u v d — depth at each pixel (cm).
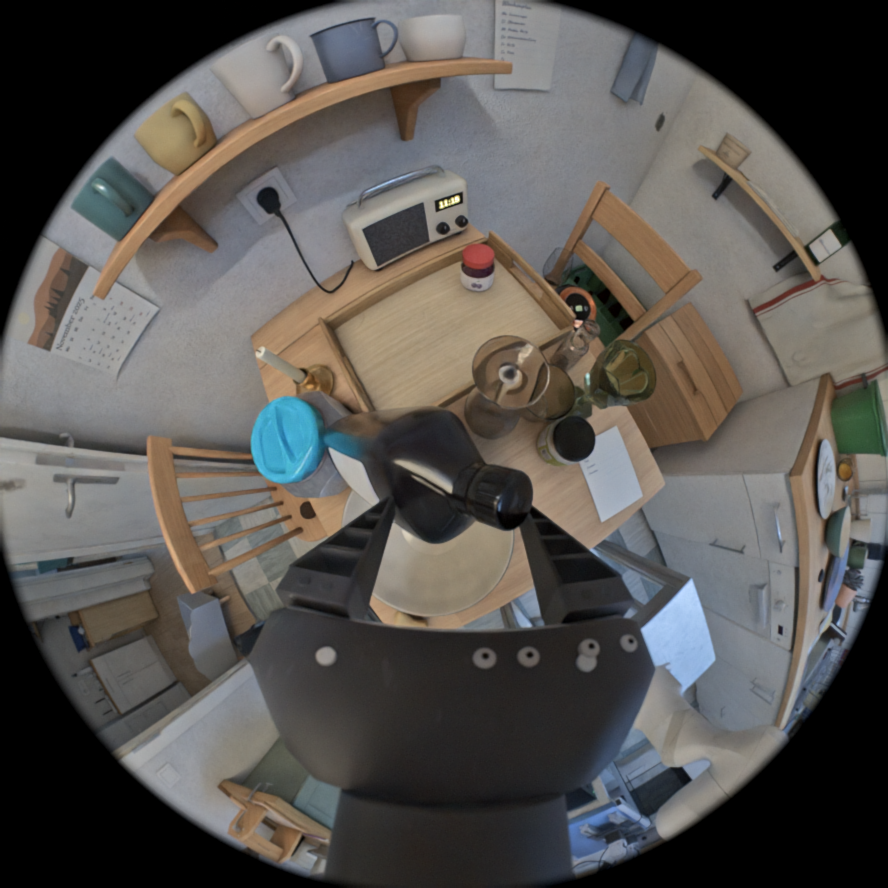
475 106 22.3
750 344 51.7
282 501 74.6
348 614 7.2
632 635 5.4
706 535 60.1
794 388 36.1
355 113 18.2
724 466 49.1
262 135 10.1
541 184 47.6
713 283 54.5
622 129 27.8
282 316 50.2
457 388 41.3
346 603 7.2
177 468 48.9
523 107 23.3
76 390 18.8
